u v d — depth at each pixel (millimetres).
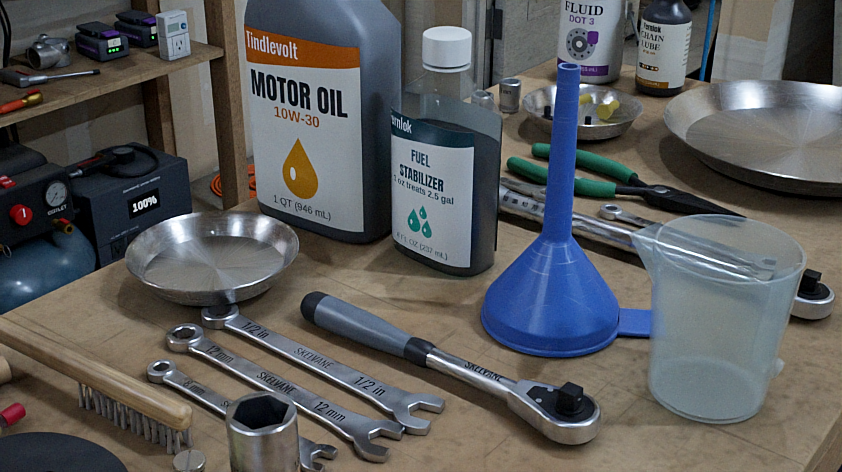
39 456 445
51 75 2174
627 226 735
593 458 509
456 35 617
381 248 704
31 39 2320
